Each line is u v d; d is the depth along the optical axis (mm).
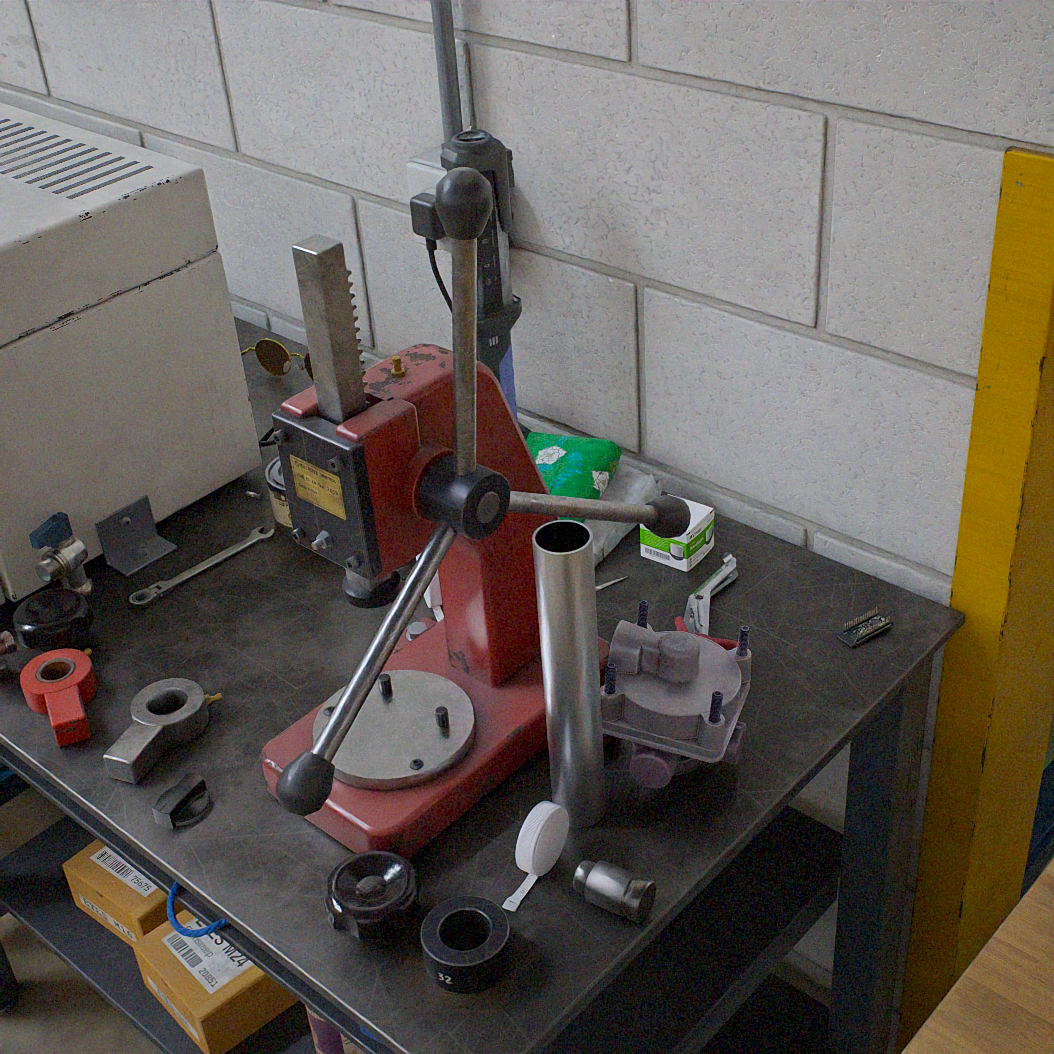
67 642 1296
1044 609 1360
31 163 1386
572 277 1460
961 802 1427
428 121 1497
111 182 1331
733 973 1371
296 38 1576
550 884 1057
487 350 1428
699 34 1224
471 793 1115
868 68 1133
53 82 1955
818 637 1264
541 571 975
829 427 1326
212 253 1399
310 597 1360
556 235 1449
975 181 1117
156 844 1115
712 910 1433
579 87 1340
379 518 983
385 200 1608
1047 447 1216
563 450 1427
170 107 1798
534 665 1200
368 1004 982
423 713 1142
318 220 1701
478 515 968
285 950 1024
